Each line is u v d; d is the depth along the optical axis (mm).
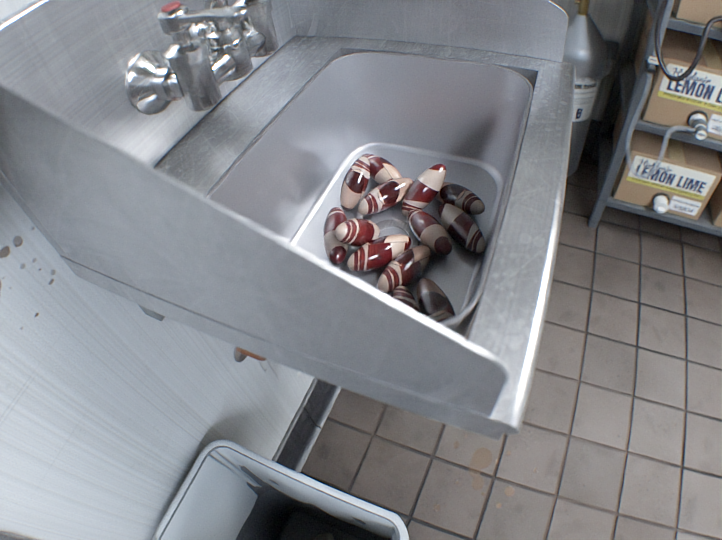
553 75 436
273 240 183
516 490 934
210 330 312
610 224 1383
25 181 264
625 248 1313
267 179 450
